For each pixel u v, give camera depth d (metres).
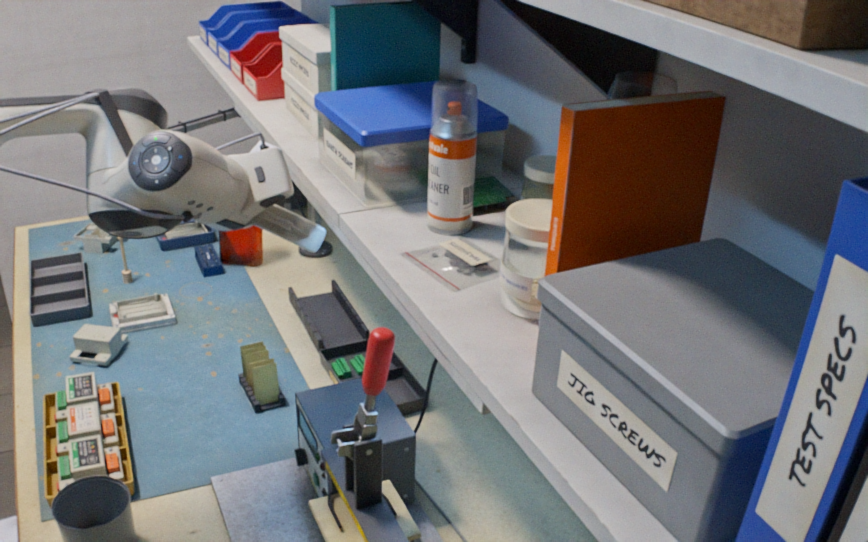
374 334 0.840
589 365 0.602
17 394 1.361
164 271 1.755
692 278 0.643
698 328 0.576
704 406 0.496
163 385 1.393
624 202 0.691
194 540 1.086
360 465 0.893
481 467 1.228
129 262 1.790
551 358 0.650
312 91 1.226
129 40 2.808
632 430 0.567
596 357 0.592
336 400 1.141
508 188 1.090
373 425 0.882
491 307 0.816
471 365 0.727
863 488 0.362
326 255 1.829
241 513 1.116
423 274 0.875
